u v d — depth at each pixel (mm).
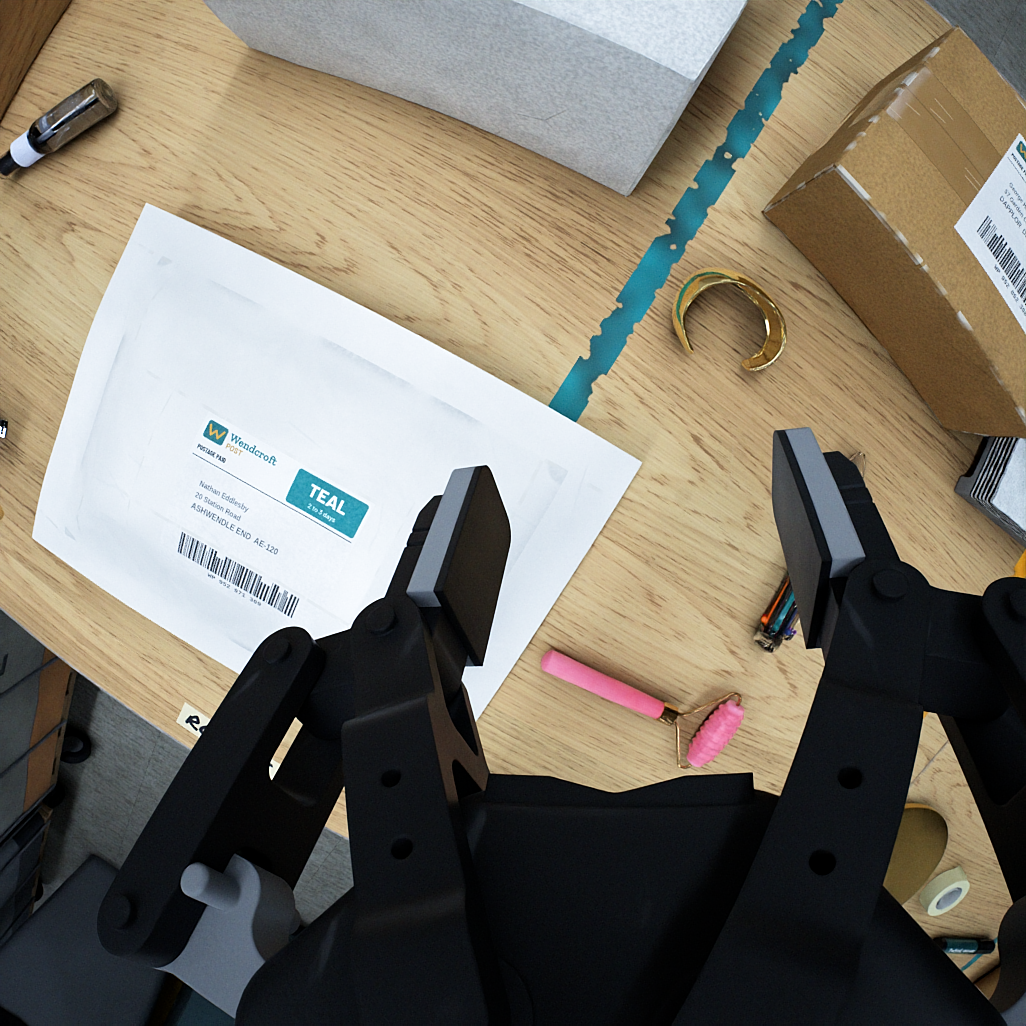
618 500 305
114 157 283
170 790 71
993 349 223
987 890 440
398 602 90
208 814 67
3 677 840
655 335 312
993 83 185
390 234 300
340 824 402
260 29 230
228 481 269
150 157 285
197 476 267
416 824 55
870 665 58
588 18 152
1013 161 196
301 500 271
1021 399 229
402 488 276
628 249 301
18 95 265
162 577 304
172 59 267
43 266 300
